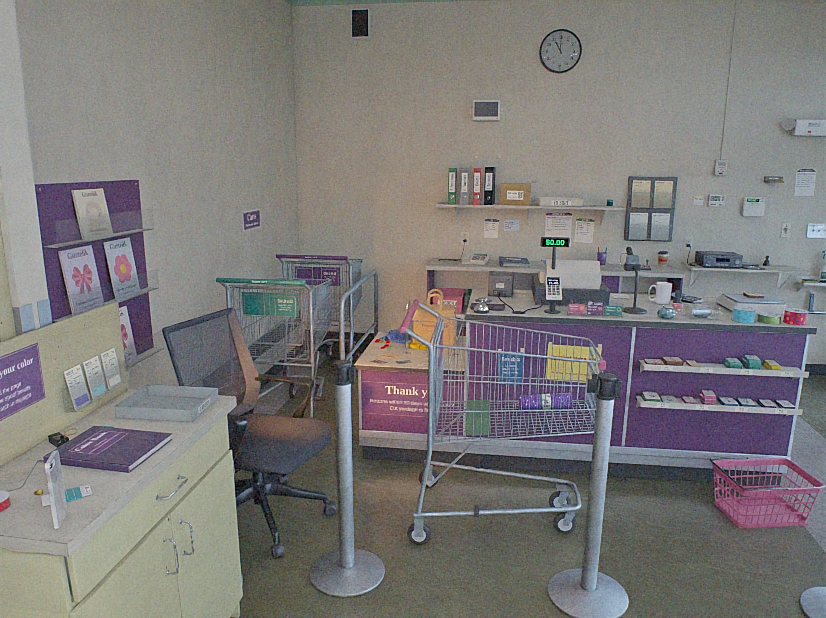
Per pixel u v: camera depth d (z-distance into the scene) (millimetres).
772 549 2782
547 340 3311
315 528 2950
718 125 4835
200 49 3603
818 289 5002
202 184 3710
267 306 3810
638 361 3266
